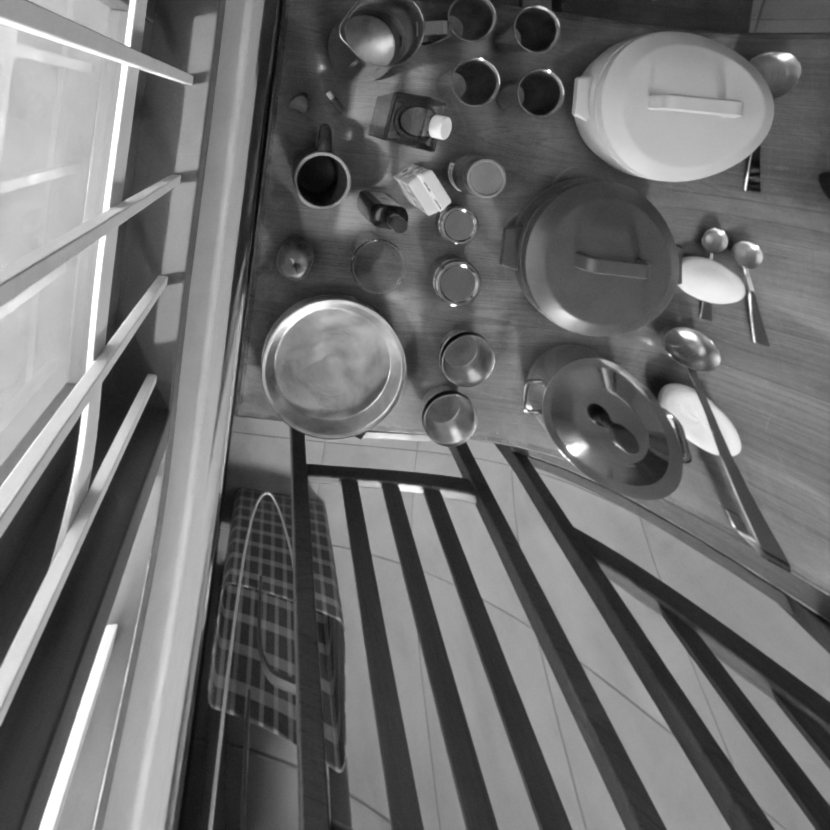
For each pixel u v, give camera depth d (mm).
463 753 728
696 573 1509
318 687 713
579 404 705
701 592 1509
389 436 1094
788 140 797
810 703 958
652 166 684
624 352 786
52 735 297
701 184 795
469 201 794
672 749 1501
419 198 691
